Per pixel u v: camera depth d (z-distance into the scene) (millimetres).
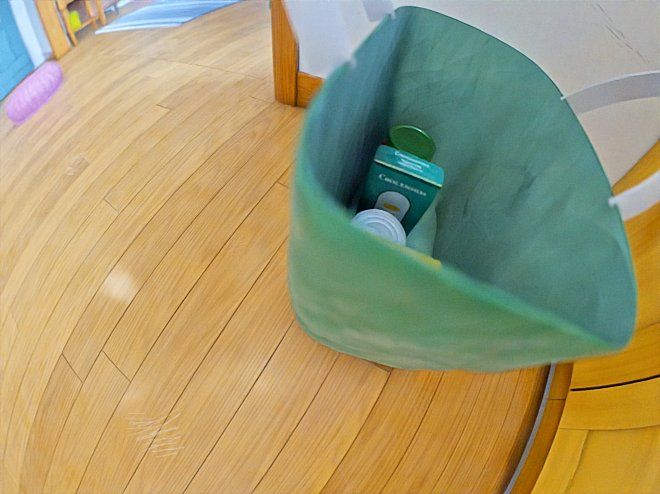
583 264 116
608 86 106
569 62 210
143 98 606
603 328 78
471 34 217
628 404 111
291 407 314
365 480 267
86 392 269
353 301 112
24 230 379
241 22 922
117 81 672
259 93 616
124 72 705
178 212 437
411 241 442
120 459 229
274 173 491
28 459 142
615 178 273
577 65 203
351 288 103
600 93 119
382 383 337
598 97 124
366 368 347
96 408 261
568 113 148
